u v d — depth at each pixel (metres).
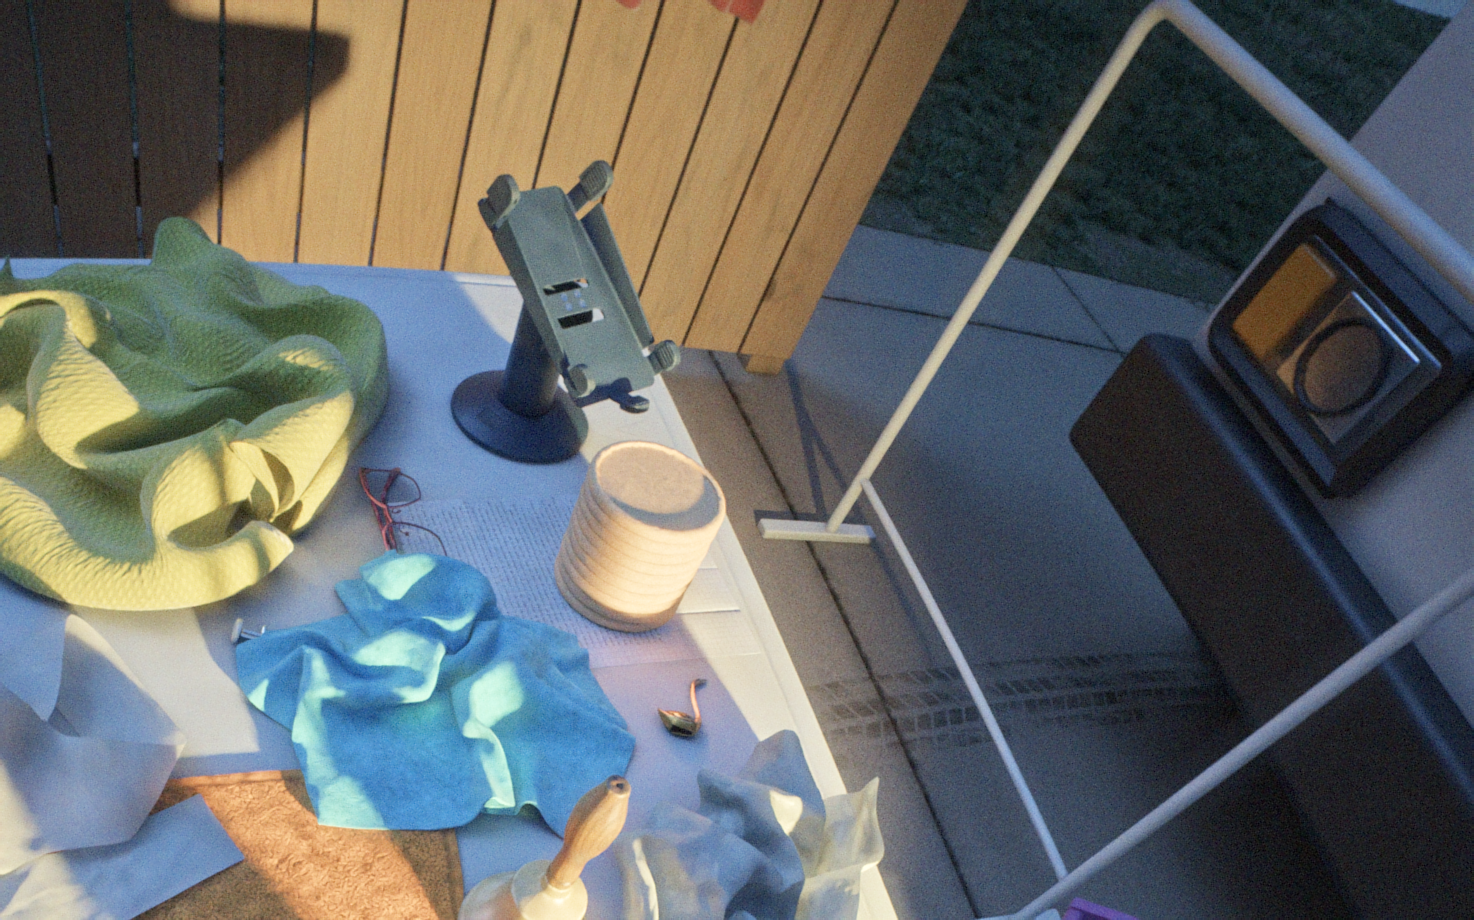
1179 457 1.451
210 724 0.645
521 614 0.743
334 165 1.626
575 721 0.688
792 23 1.537
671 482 0.698
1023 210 1.397
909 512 2.148
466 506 0.782
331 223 1.724
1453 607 0.948
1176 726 2.048
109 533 0.683
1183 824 1.913
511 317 0.916
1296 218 1.253
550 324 0.702
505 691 0.668
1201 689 2.135
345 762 0.642
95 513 0.692
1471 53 1.074
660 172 1.752
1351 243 1.187
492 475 0.806
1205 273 3.376
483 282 0.935
